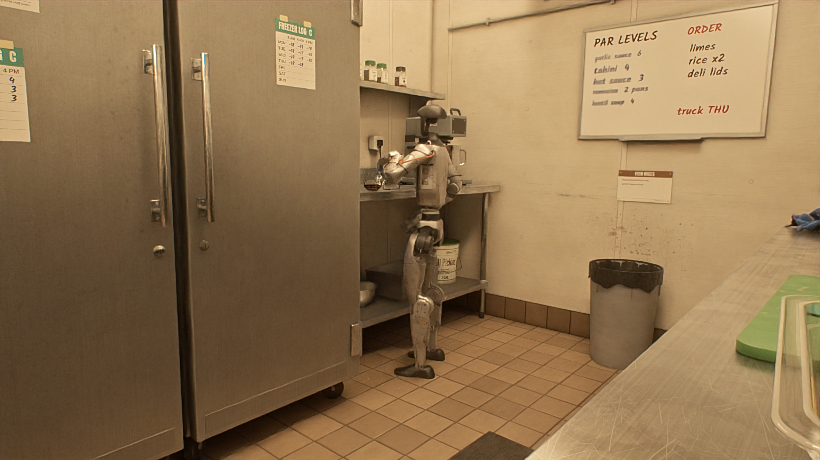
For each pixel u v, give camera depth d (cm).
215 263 166.9
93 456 144.4
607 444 29.7
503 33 329.8
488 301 355.0
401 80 323.4
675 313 278.8
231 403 176.5
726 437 30.6
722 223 260.6
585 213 305.9
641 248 287.1
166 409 159.1
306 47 185.7
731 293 64.5
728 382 38.3
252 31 168.9
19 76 123.3
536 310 331.8
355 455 186.0
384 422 209.3
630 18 279.8
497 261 348.3
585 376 257.0
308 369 201.3
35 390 132.2
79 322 138.4
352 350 216.9
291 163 185.7
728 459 28.3
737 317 54.5
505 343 302.1
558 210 316.7
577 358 280.3
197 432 168.0
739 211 255.3
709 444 29.8
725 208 259.1
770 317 50.9
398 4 337.0
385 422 209.4
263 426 204.9
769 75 241.0
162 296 154.8
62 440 138.0
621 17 282.7
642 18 275.9
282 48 178.1
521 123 327.4
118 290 145.1
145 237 149.3
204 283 164.7
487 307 356.0
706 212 264.7
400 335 312.6
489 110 341.6
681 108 266.7
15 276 126.6
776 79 240.9
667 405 34.5
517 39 323.9
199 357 165.8
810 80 233.0
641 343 262.2
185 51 152.9
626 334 261.1
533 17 315.7
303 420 210.3
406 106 352.6
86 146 135.6
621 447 29.4
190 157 157.2
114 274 143.9
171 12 153.3
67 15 129.6
